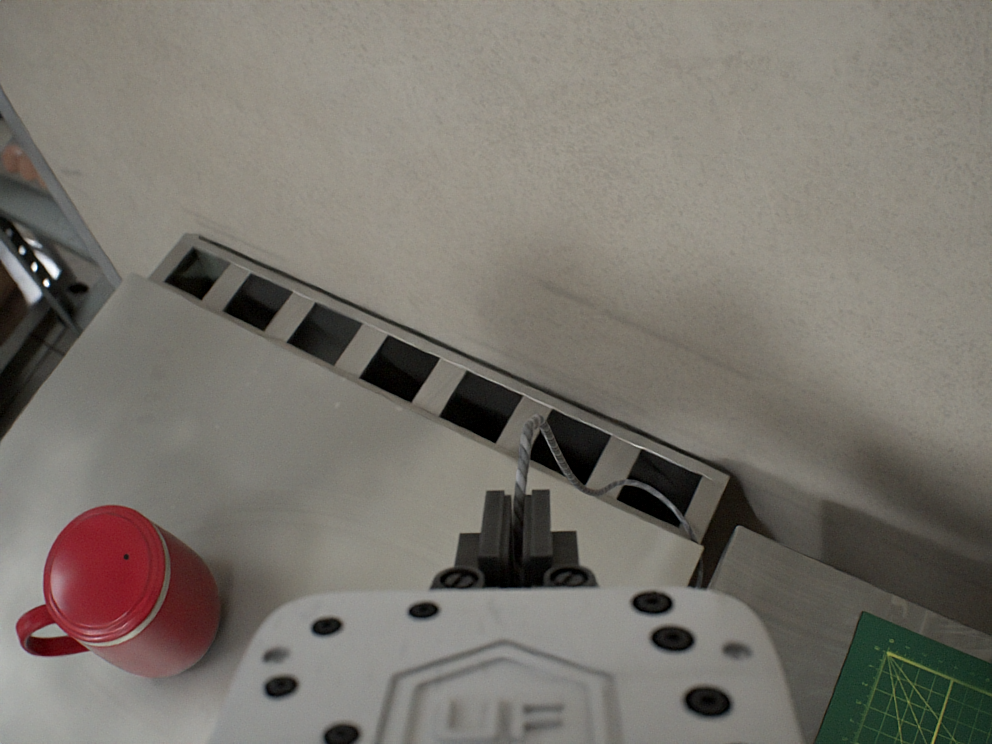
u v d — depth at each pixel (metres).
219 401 0.630
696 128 0.371
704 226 0.421
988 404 0.407
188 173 0.667
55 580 0.451
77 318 1.538
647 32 0.341
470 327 0.636
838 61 0.303
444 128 0.462
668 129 0.380
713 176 0.390
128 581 0.449
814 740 0.381
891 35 0.280
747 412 0.537
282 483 0.592
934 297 0.372
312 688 0.137
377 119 0.485
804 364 0.467
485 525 0.217
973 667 0.387
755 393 0.515
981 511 0.484
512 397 0.661
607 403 0.623
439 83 0.433
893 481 0.511
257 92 0.522
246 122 0.558
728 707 0.128
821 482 0.557
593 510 0.568
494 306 0.593
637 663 0.140
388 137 0.494
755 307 0.450
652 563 0.547
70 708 0.513
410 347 0.670
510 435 0.621
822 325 0.432
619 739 0.123
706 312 0.476
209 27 0.488
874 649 0.399
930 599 0.610
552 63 0.383
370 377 0.781
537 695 0.134
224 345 0.655
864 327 0.416
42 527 0.583
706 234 0.425
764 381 0.500
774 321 0.451
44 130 0.754
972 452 0.445
